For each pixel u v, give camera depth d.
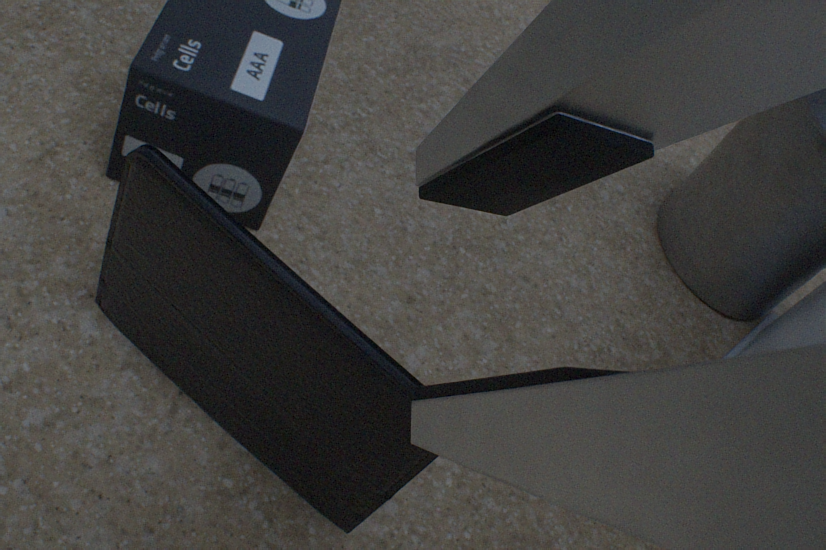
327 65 0.338
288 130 0.235
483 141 0.102
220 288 0.188
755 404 0.059
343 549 0.219
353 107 0.329
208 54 0.236
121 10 0.304
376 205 0.302
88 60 0.281
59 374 0.212
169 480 0.209
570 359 0.300
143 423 0.215
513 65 0.098
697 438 0.064
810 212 0.306
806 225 0.310
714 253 0.341
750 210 0.322
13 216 0.232
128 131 0.239
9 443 0.195
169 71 0.225
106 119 0.270
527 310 0.305
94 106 0.270
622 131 0.097
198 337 0.207
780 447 0.057
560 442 0.081
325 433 0.197
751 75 0.081
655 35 0.075
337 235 0.285
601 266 0.339
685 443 0.066
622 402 0.074
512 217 0.332
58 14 0.288
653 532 0.067
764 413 0.059
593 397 0.077
